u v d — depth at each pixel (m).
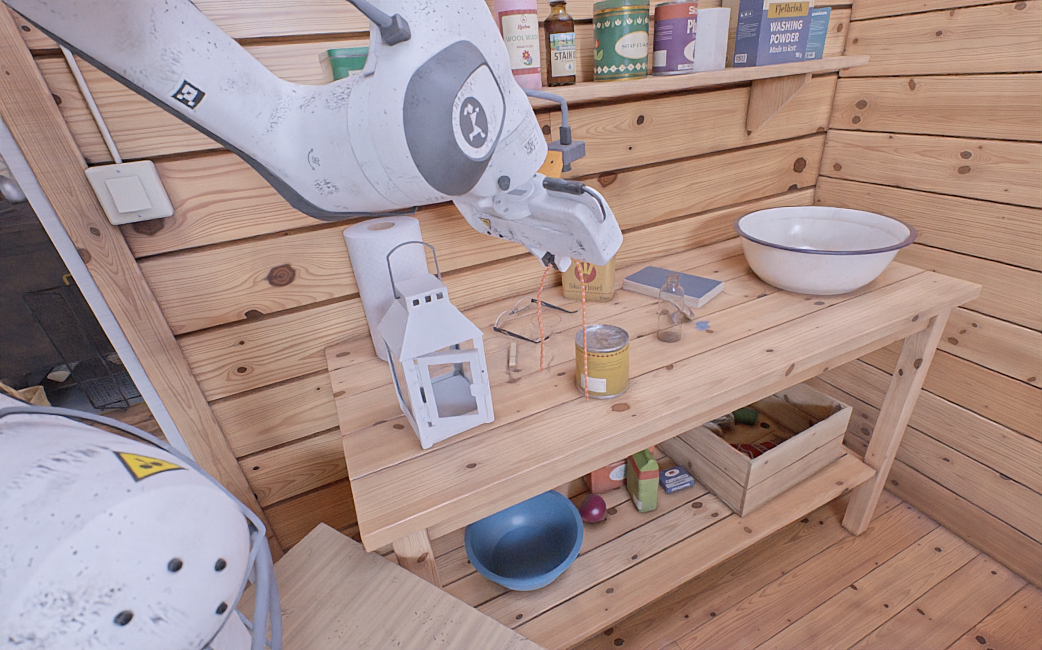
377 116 0.305
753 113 1.131
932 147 1.083
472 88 0.322
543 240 0.507
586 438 0.651
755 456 1.214
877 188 1.210
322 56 0.678
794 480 1.143
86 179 0.682
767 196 1.308
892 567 1.207
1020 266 1.011
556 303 1.030
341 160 0.331
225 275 0.817
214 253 0.797
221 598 0.212
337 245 0.874
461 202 0.539
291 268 0.857
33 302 1.869
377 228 0.826
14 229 1.845
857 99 1.195
